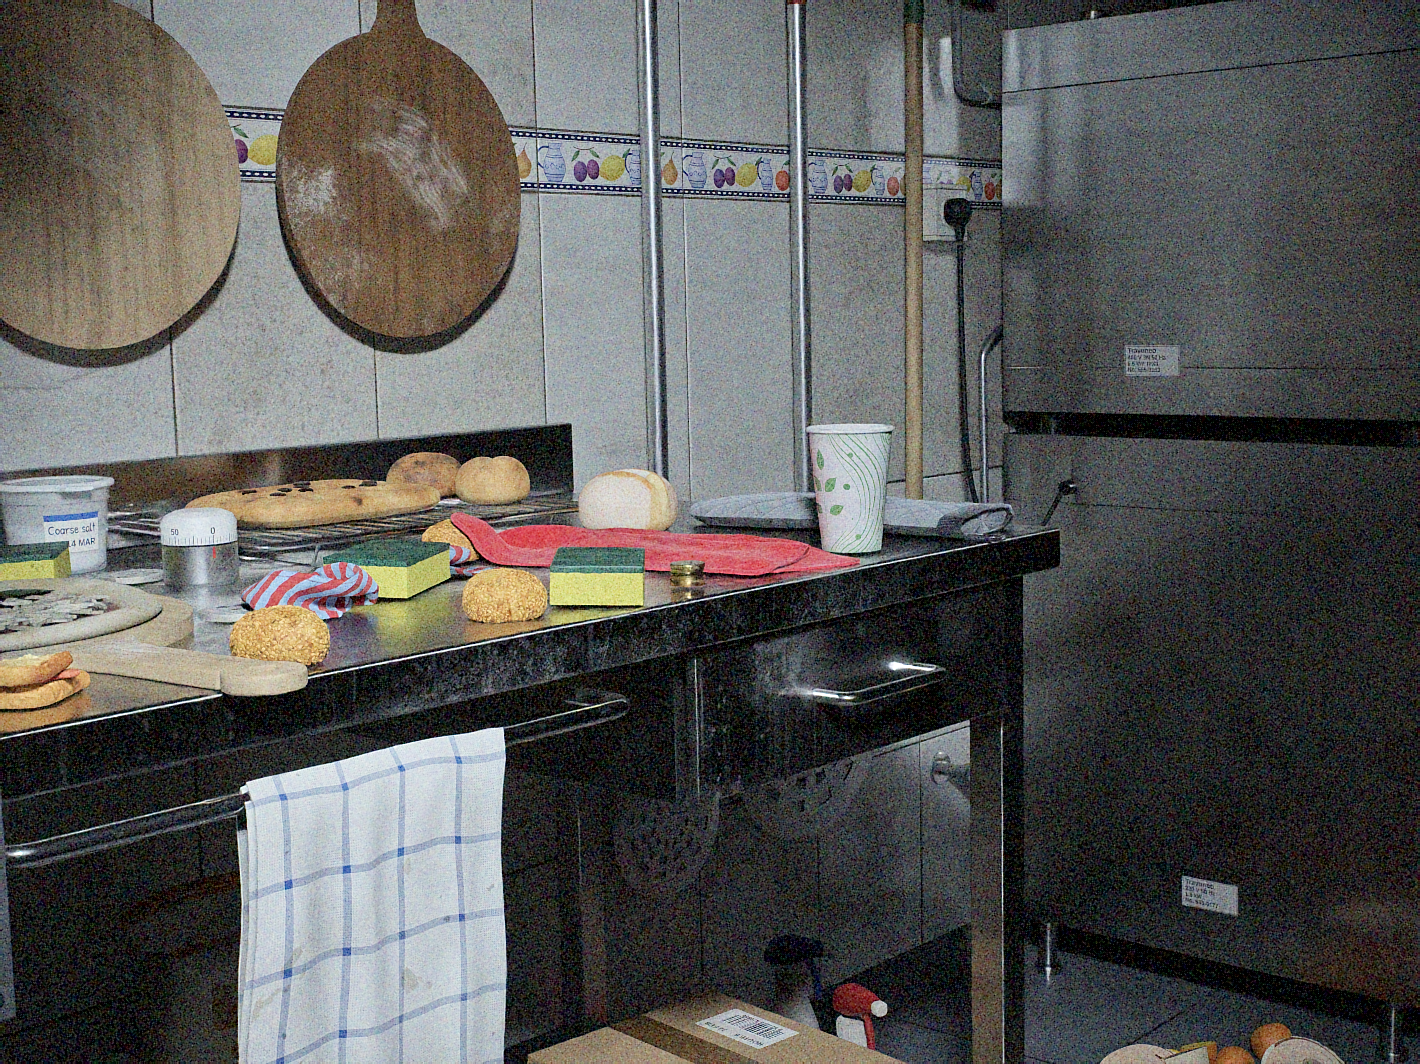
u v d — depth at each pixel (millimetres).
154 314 1838
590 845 2286
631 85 2375
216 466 1919
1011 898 1880
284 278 2005
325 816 1147
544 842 2343
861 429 1651
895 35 2777
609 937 2440
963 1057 2748
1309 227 2617
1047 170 2881
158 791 1929
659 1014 2055
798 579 1551
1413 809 2604
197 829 1968
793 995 2420
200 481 1906
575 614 1395
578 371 2337
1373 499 2597
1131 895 2915
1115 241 2817
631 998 2479
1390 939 2646
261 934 1113
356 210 2008
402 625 1363
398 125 2045
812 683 1591
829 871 2783
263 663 1162
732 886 2619
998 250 3014
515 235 2179
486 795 1244
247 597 1386
